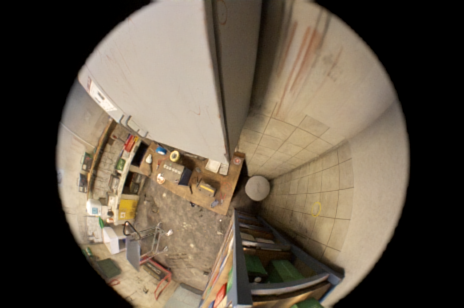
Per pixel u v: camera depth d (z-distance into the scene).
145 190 1.724
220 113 0.128
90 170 0.482
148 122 0.218
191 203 1.677
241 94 0.196
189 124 0.174
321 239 0.276
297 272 0.220
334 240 0.196
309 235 0.377
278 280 0.204
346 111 0.199
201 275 1.093
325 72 0.143
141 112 0.170
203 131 0.185
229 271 0.361
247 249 0.423
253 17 0.051
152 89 0.097
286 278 0.193
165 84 0.088
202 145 0.259
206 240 1.433
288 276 0.205
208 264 1.227
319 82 0.187
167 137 0.293
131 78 0.069
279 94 0.313
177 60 0.057
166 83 0.086
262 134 0.599
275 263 0.337
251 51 0.137
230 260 0.396
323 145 0.443
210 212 1.628
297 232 0.498
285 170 1.013
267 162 0.979
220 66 0.073
